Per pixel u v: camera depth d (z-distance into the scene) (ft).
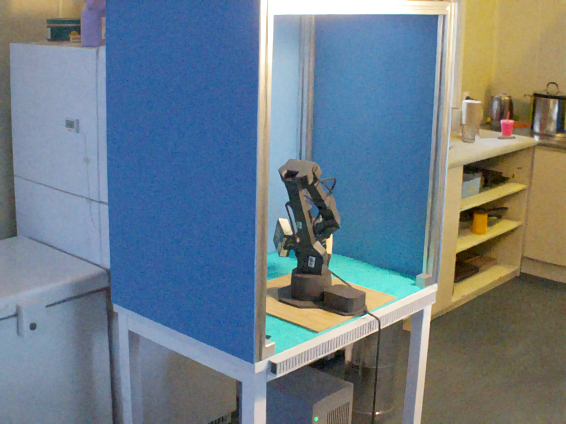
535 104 17.701
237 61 6.639
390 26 9.048
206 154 7.077
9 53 10.177
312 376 9.220
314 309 8.345
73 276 8.874
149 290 7.963
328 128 9.900
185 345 7.830
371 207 9.684
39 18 10.395
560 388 12.665
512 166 17.454
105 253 9.299
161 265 7.766
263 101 6.615
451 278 15.413
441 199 8.963
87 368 9.162
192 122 7.124
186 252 7.486
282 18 9.484
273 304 8.449
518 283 17.355
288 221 10.269
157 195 7.620
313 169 7.986
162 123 7.394
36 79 9.656
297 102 9.962
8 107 10.332
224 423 11.397
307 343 7.639
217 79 6.828
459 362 13.601
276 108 9.711
